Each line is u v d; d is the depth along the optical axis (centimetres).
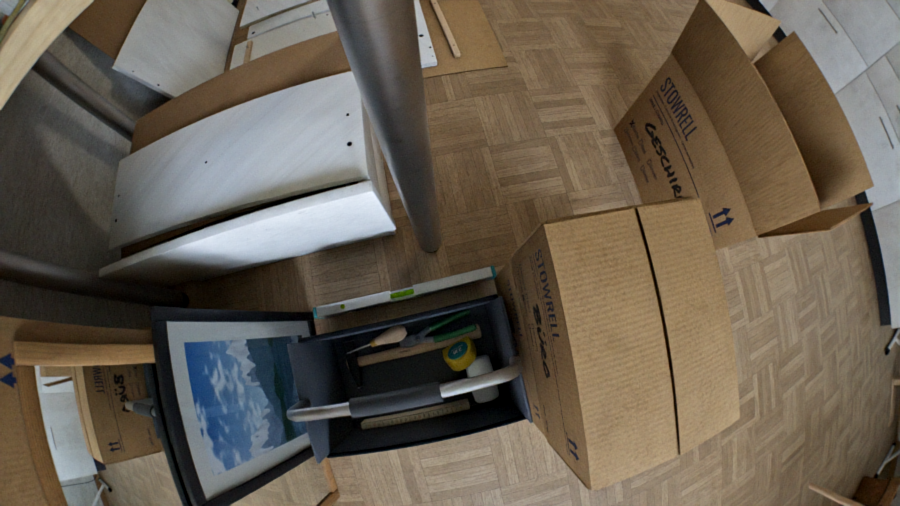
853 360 65.0
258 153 46.4
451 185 77.5
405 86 20.8
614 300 32.0
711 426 28.7
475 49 86.4
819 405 62.6
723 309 31.9
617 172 78.8
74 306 38.2
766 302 71.4
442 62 85.1
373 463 63.9
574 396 31.7
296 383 47.1
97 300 45.5
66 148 37.1
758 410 64.4
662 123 61.2
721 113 42.9
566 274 32.7
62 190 36.8
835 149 36.9
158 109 50.4
